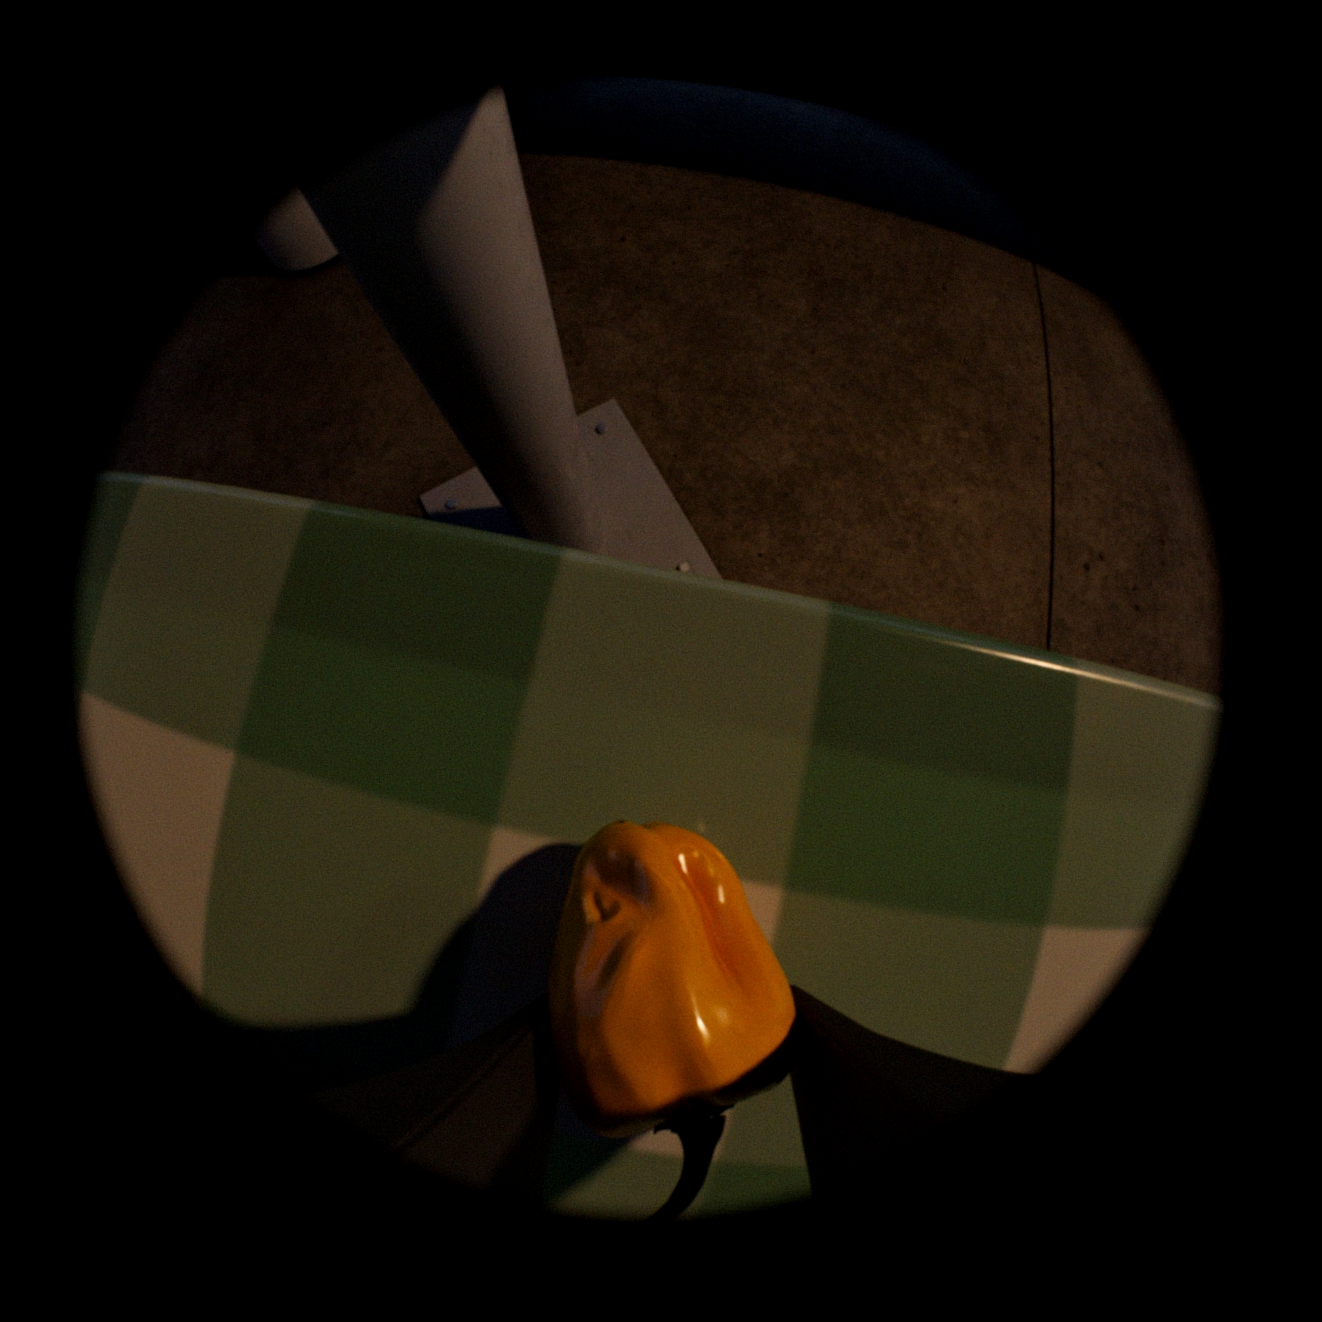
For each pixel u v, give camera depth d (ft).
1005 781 0.331
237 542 0.360
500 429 1.473
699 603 0.351
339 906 0.319
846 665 0.344
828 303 3.208
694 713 0.339
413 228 0.804
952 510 2.967
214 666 0.345
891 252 3.293
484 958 0.314
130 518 0.365
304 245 3.039
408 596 0.353
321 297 3.248
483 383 1.264
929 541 2.934
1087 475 3.015
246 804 0.329
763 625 0.349
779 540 2.935
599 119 3.542
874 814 0.328
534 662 0.345
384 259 0.861
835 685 0.342
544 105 3.595
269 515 0.363
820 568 2.907
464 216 0.829
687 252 3.276
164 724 0.338
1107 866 0.320
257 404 3.108
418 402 3.090
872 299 3.217
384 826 0.327
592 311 3.193
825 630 0.348
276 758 0.334
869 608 2.869
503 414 1.408
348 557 0.357
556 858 0.324
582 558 0.359
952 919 0.316
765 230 3.314
